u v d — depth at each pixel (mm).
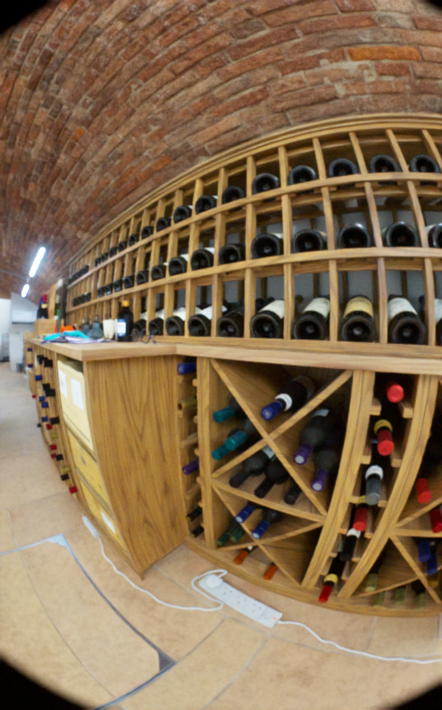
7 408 1608
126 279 826
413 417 312
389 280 618
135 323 779
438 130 214
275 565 492
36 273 2135
